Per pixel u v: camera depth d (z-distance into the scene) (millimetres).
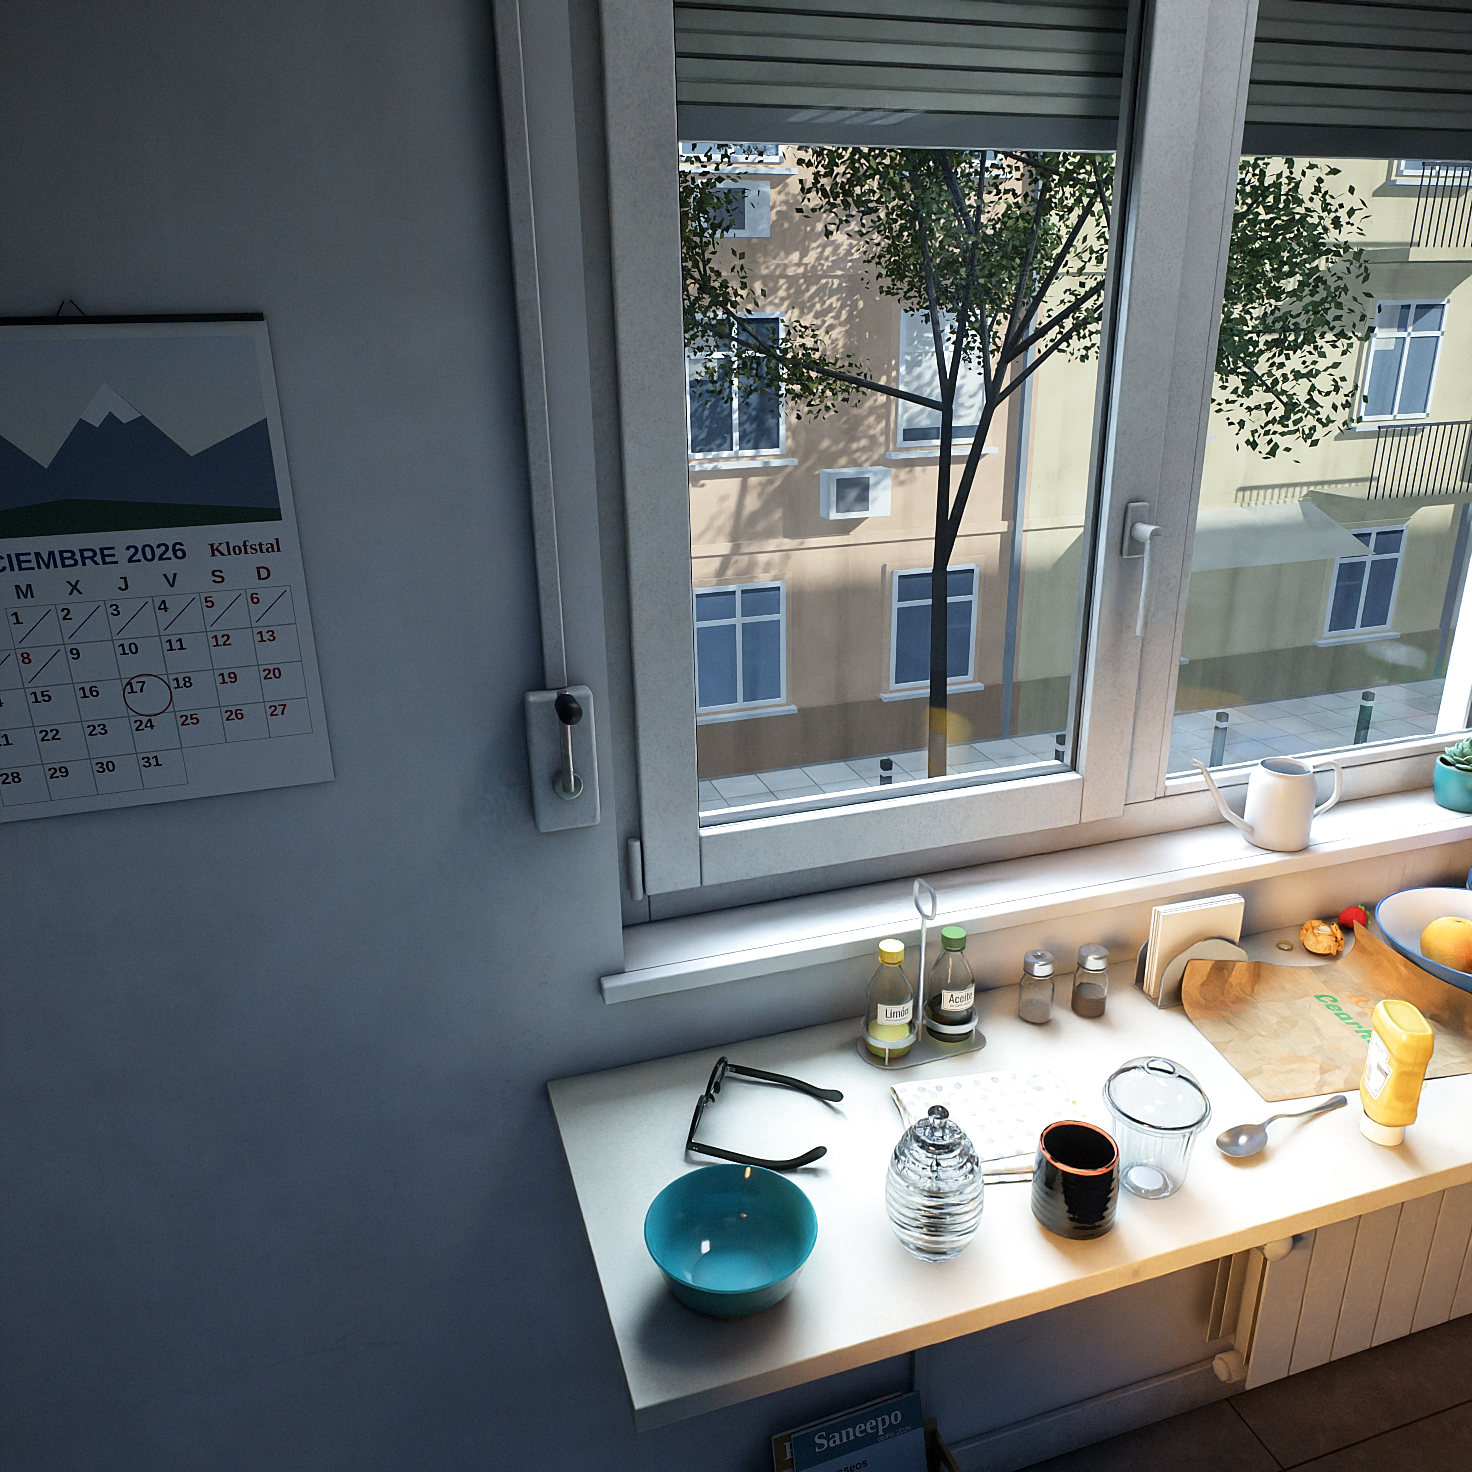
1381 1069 1189
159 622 1046
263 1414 1366
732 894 1452
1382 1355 2016
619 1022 1343
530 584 1145
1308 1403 1931
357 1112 1275
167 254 961
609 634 1292
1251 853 1579
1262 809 1578
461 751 1178
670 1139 1239
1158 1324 1842
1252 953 1572
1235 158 1344
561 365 1087
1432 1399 1934
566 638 1174
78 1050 1155
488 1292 1410
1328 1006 1449
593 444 1120
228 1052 1205
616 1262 1080
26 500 983
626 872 1395
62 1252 1220
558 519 1133
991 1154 1196
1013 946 1492
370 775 1157
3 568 994
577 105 1110
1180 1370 1891
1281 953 1570
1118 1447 1863
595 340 1185
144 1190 1226
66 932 1114
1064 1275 1057
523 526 1124
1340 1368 1993
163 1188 1232
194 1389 1325
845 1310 1024
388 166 990
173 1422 1330
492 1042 1299
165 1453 1341
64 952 1120
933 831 1492
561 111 1018
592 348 1187
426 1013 1262
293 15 935
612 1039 1348
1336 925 1552
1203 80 1298
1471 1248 1825
